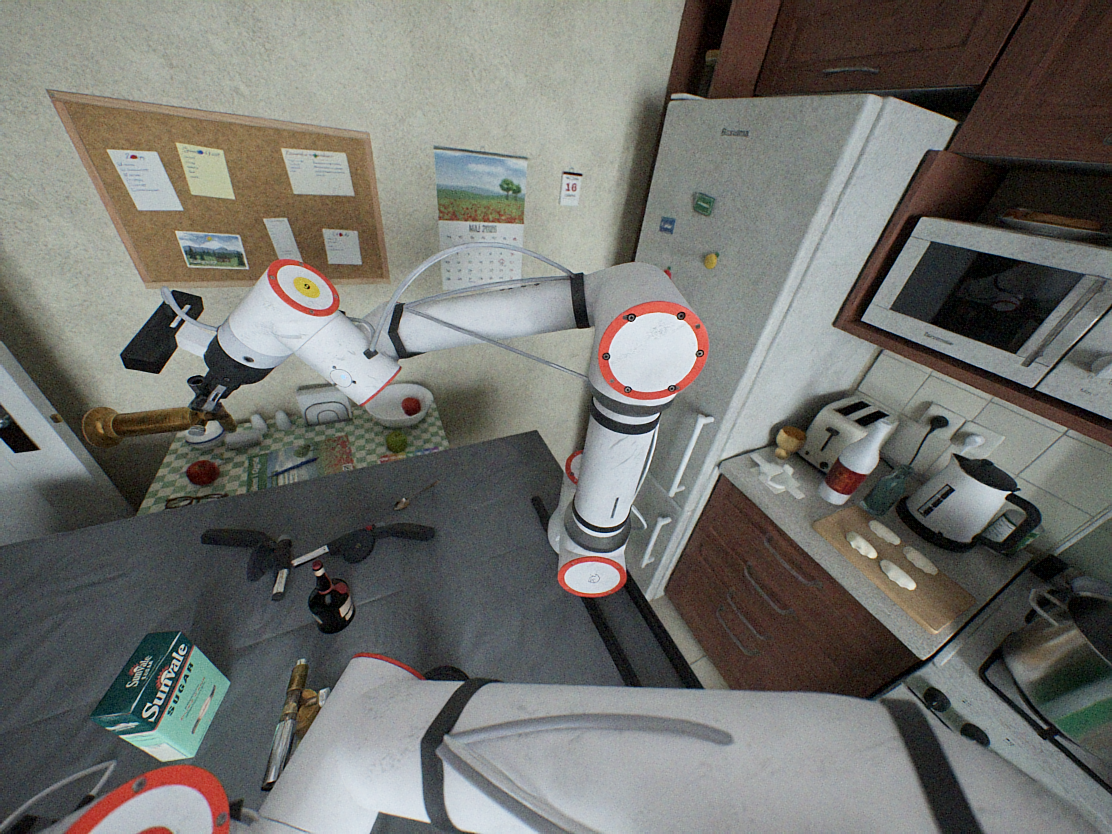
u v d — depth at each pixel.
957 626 0.834
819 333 1.060
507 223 1.334
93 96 0.801
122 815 0.193
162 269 0.998
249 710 0.574
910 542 1.020
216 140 0.916
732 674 1.368
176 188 0.930
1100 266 0.659
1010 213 0.905
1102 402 0.679
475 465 1.057
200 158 0.920
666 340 0.388
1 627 0.621
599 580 0.635
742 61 1.154
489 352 1.591
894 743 0.163
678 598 1.583
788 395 1.183
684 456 1.187
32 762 0.505
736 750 0.185
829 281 0.942
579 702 0.236
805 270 0.892
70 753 0.516
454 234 1.277
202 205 0.966
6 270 0.890
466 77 1.069
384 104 1.024
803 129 0.791
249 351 0.476
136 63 0.813
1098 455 0.924
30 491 0.946
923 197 0.875
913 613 0.831
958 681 0.755
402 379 1.484
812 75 1.061
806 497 1.116
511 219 1.332
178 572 0.726
